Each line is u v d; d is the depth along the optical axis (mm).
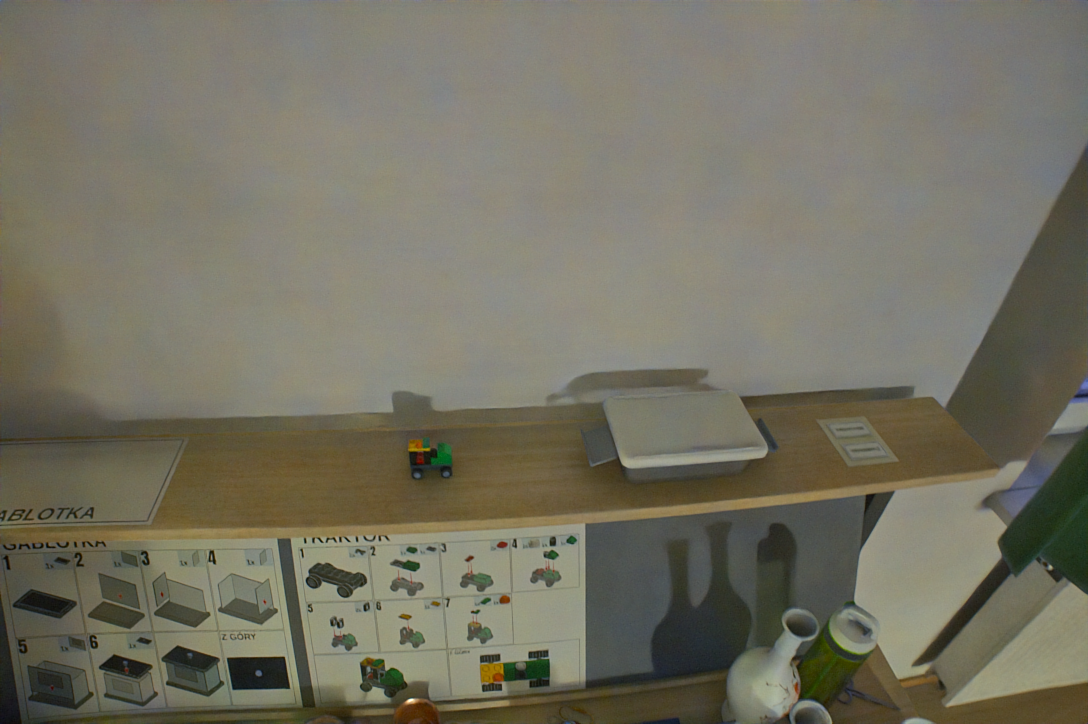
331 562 827
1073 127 682
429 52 552
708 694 921
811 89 619
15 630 771
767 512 917
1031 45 616
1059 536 835
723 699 914
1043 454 1223
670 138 634
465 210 651
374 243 657
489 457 729
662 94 605
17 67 499
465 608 864
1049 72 637
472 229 665
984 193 721
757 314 784
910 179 697
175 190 587
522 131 610
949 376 908
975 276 798
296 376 741
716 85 606
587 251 699
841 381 876
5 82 504
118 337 672
